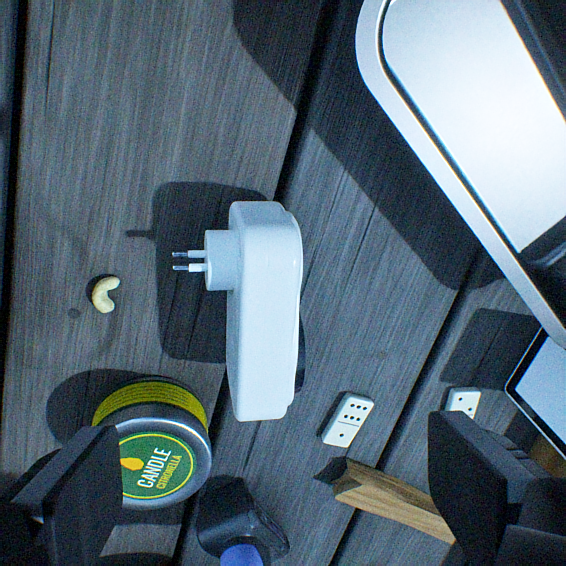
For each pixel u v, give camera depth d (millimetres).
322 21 283
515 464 90
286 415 407
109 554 446
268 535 417
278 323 282
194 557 467
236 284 289
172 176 306
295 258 266
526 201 354
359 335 383
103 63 272
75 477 95
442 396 427
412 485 472
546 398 388
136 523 434
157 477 350
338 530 484
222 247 286
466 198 268
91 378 361
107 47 269
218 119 295
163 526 441
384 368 402
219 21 272
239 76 286
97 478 106
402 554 519
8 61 267
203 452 346
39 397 361
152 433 332
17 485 99
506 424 456
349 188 328
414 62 298
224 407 396
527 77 314
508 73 311
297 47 285
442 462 113
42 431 374
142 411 331
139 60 274
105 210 308
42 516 85
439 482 115
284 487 445
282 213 289
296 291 276
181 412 344
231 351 327
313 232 338
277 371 297
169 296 342
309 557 495
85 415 374
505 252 288
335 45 288
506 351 416
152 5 264
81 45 267
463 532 102
